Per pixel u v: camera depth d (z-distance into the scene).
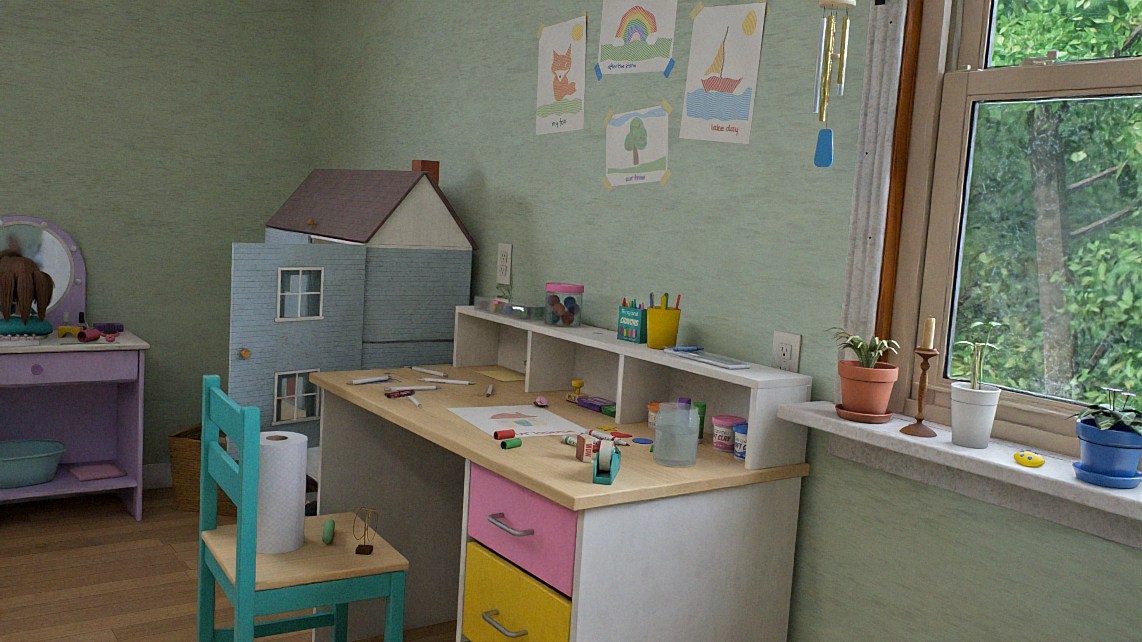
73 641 2.561
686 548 1.770
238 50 3.842
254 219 3.959
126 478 3.507
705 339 2.177
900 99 1.765
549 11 2.647
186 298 3.848
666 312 2.117
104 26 3.568
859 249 1.821
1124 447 1.367
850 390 1.722
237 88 3.858
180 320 3.846
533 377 2.447
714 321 2.153
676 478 1.750
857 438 1.688
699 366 1.946
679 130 2.237
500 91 2.852
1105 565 1.484
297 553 2.109
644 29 2.331
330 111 3.867
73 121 3.550
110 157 3.633
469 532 1.934
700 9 2.176
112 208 3.659
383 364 2.791
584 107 2.526
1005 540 1.613
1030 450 1.492
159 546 3.258
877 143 1.789
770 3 2.011
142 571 3.043
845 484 1.873
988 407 1.558
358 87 3.650
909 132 1.790
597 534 1.649
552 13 2.636
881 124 1.782
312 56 4.009
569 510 1.661
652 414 2.120
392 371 2.614
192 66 3.754
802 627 1.962
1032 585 1.577
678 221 2.243
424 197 2.798
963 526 1.674
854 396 1.718
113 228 3.669
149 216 3.735
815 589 1.935
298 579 1.986
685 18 2.217
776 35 1.999
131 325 3.747
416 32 3.271
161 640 2.598
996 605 1.627
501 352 2.797
